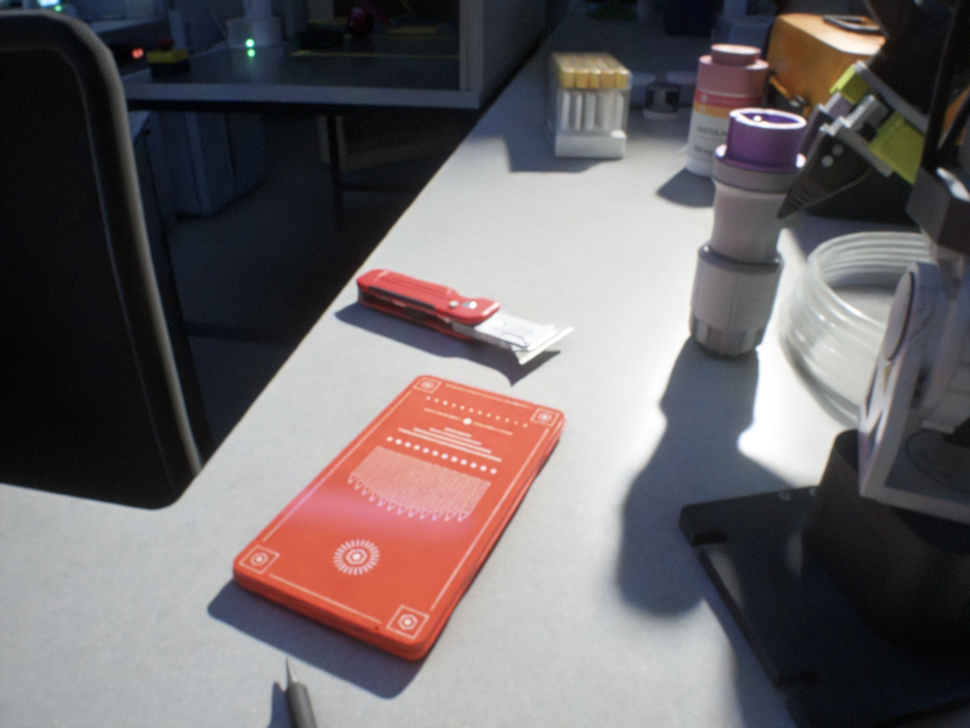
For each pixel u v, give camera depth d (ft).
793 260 2.150
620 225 2.376
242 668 0.932
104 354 1.566
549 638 0.985
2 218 1.528
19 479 1.909
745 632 0.980
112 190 1.363
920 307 0.841
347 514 1.135
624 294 1.925
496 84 5.327
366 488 1.189
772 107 3.123
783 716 0.879
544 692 0.912
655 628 1.000
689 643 0.978
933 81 1.227
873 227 2.420
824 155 1.298
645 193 2.674
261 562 1.044
